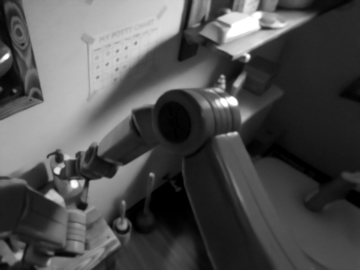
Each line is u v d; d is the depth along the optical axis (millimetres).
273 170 1289
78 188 929
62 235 409
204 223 326
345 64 1371
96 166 570
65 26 657
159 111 377
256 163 1327
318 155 1630
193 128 331
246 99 1203
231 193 300
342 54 1363
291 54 1527
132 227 1528
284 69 1590
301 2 969
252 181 321
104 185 1219
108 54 789
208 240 321
